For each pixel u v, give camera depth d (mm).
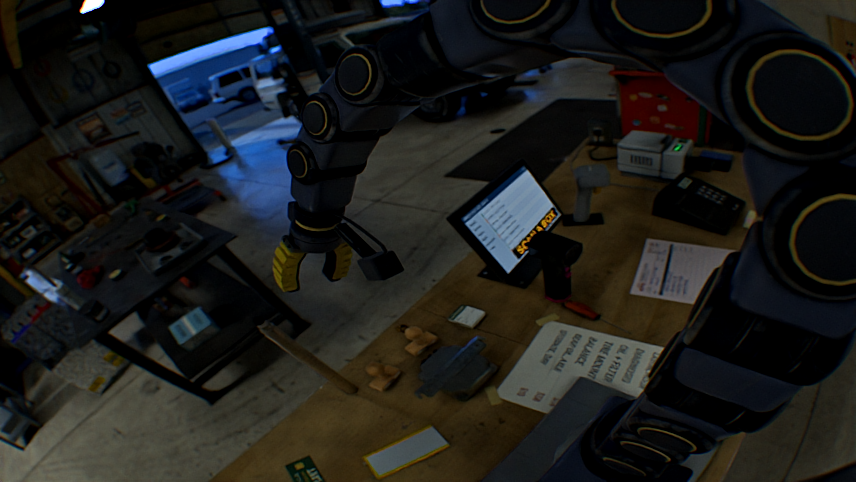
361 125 236
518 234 730
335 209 327
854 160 67
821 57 59
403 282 2239
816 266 81
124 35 4713
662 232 838
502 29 130
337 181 300
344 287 2325
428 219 2768
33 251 4565
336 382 623
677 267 734
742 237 746
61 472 1270
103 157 5417
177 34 5402
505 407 576
